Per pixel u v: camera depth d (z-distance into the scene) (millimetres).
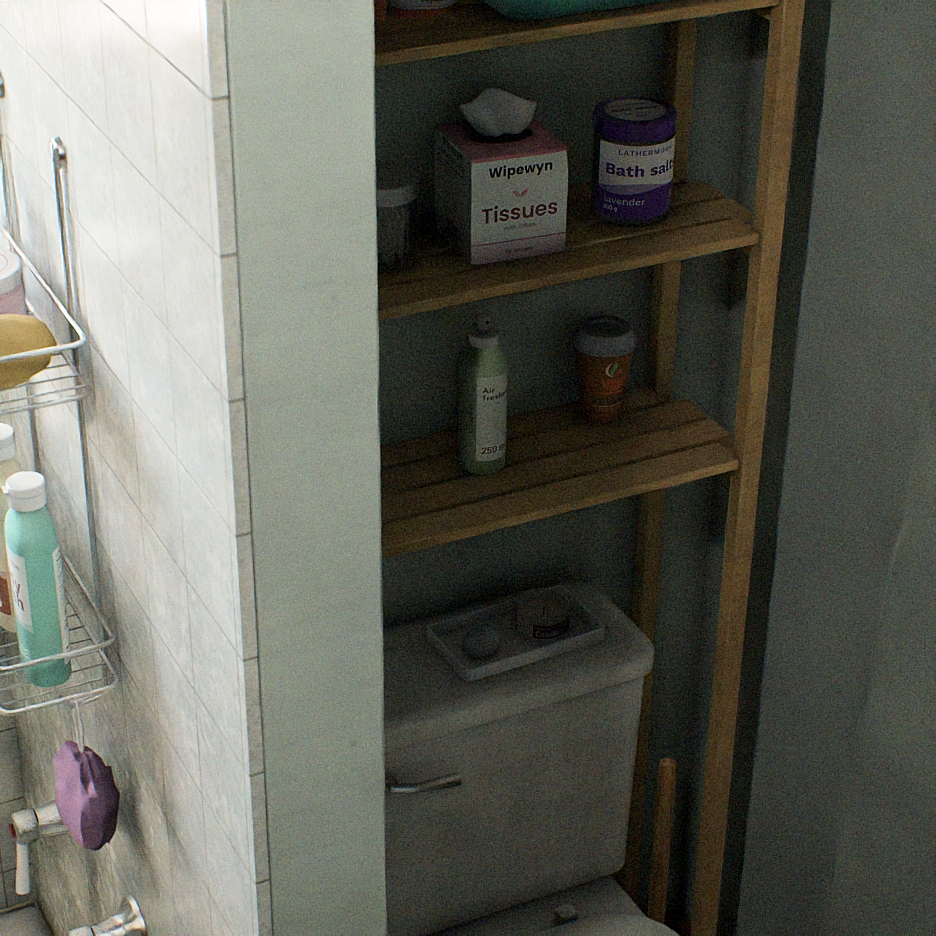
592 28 2103
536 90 2389
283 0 1267
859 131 2330
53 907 2510
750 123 2528
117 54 1439
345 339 1404
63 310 1720
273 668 1511
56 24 1570
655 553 2768
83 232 1638
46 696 2237
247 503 1432
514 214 2231
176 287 1436
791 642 2715
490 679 2544
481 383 2378
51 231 1735
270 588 1476
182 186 1370
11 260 1763
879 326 2378
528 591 2638
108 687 1844
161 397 1536
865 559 2513
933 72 2188
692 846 3111
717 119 2524
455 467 2459
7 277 1737
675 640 2921
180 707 1698
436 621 2652
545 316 2549
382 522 2355
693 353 2684
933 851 2520
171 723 1739
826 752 2697
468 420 2410
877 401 2415
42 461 1979
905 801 2552
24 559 1768
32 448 2008
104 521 1798
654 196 2322
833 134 2376
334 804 1602
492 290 2201
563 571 2764
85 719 2070
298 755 1562
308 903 1640
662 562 2837
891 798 2580
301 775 1573
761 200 2311
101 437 1738
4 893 2584
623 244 2297
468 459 2437
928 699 2457
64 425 1857
